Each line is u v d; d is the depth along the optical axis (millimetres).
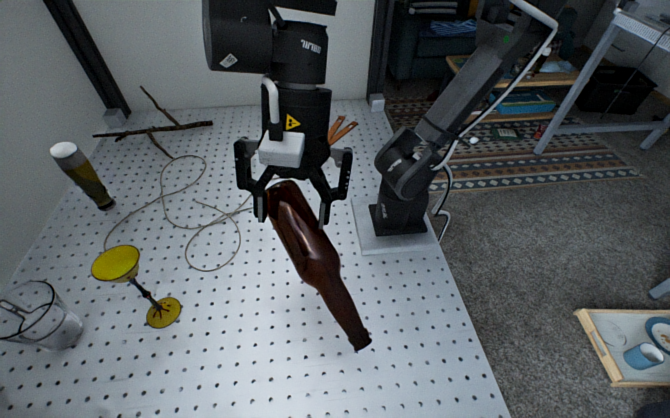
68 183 699
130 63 812
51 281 544
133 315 502
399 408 413
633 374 1233
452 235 1731
